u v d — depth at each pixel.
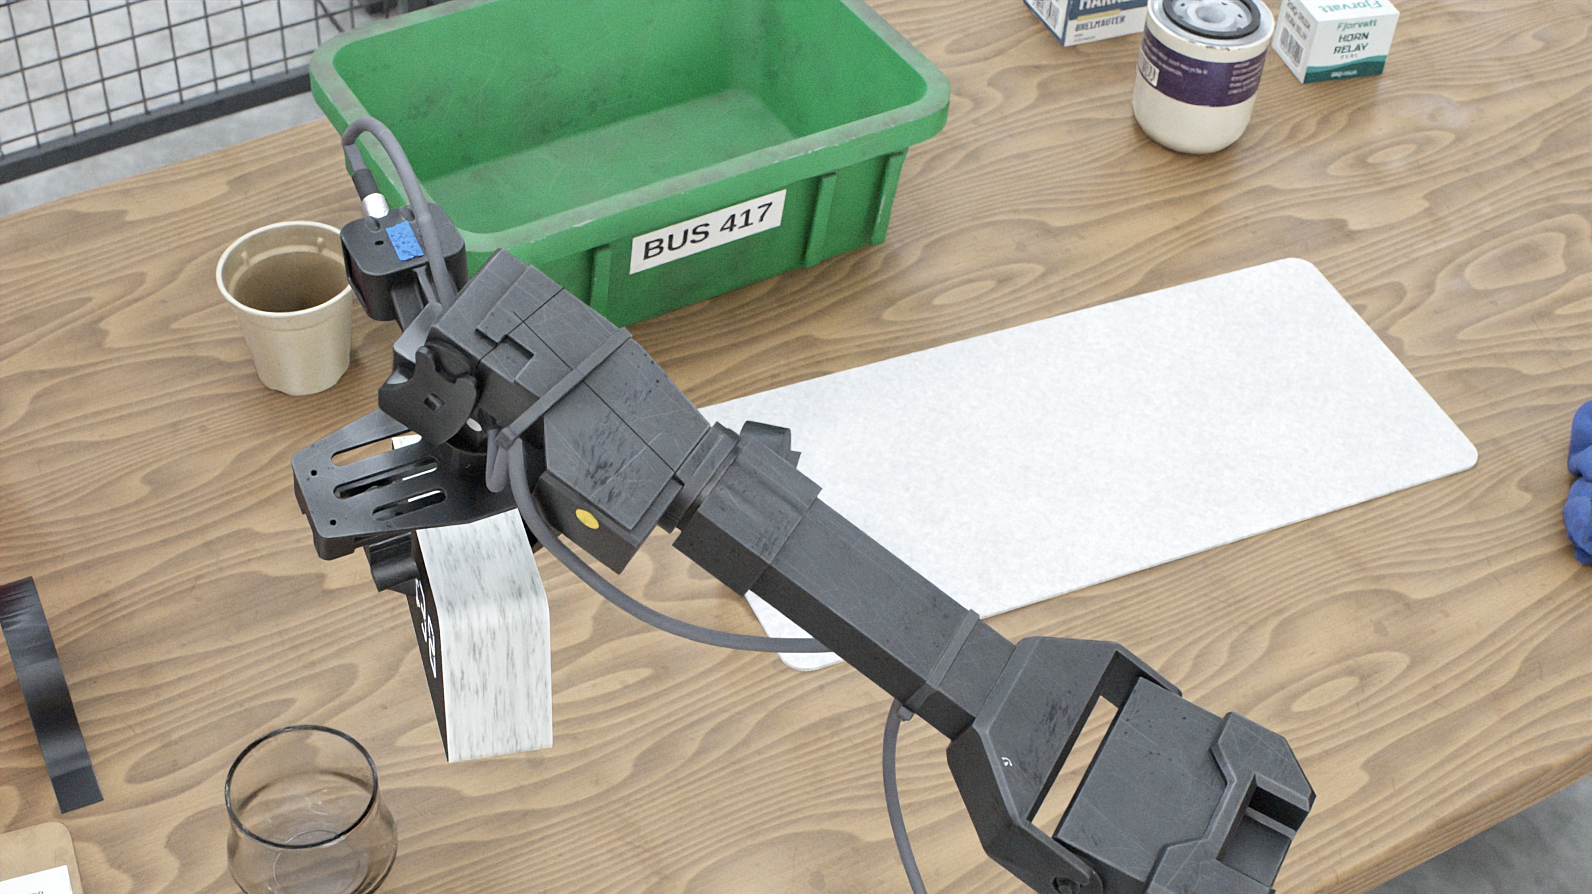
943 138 1.590
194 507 1.333
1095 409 1.396
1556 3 1.747
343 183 1.546
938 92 1.408
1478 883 2.148
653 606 1.284
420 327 0.852
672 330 1.444
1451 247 1.522
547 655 0.953
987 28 1.688
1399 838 1.179
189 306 1.457
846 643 0.808
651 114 1.593
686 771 1.205
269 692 1.238
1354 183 1.568
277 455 1.363
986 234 1.516
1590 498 1.320
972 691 0.805
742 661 1.258
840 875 1.161
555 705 1.235
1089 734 1.225
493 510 0.901
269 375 1.388
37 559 1.304
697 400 1.400
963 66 1.652
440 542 0.968
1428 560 1.318
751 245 1.436
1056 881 0.795
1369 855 1.172
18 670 1.158
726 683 1.247
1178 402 1.402
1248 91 1.535
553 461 0.785
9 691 1.236
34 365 1.418
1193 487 1.351
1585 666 1.263
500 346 0.797
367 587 1.291
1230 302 1.470
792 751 1.215
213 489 1.343
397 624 1.273
